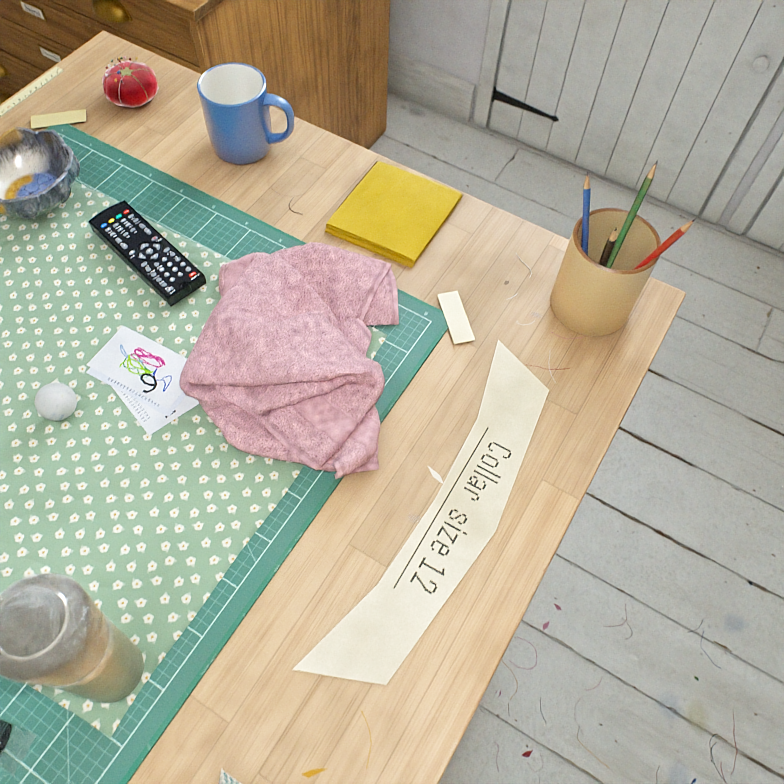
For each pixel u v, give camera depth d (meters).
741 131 1.903
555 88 2.102
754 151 1.925
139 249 0.820
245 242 0.858
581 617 1.558
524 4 1.962
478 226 0.887
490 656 0.630
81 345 0.777
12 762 0.574
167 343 0.781
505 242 0.875
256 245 0.856
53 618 0.448
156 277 0.801
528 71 2.107
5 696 0.599
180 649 0.622
